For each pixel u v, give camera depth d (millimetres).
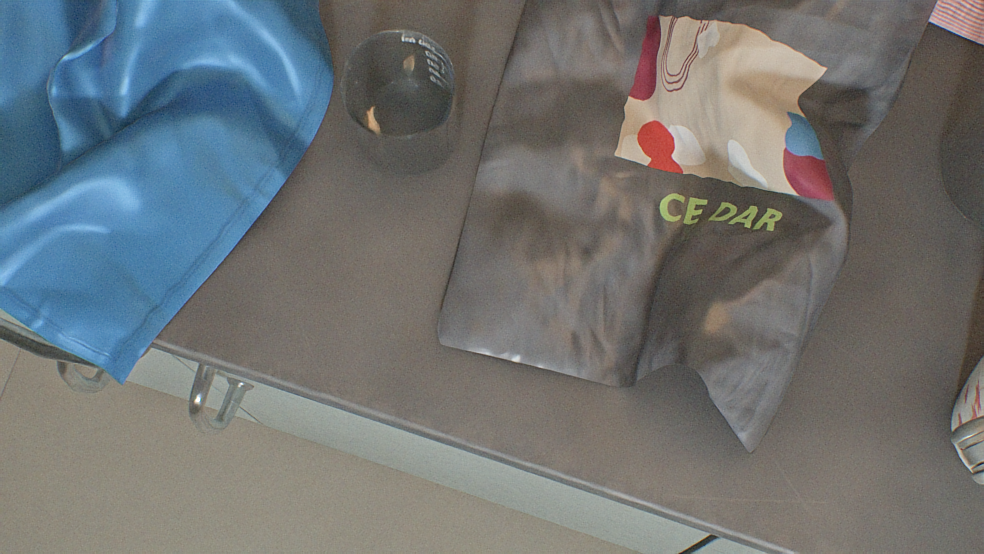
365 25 824
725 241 757
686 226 788
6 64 813
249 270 799
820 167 733
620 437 774
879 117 785
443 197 803
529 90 810
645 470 771
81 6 810
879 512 762
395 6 826
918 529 760
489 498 1499
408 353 787
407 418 780
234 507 1643
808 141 736
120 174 787
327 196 806
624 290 785
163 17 772
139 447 1660
